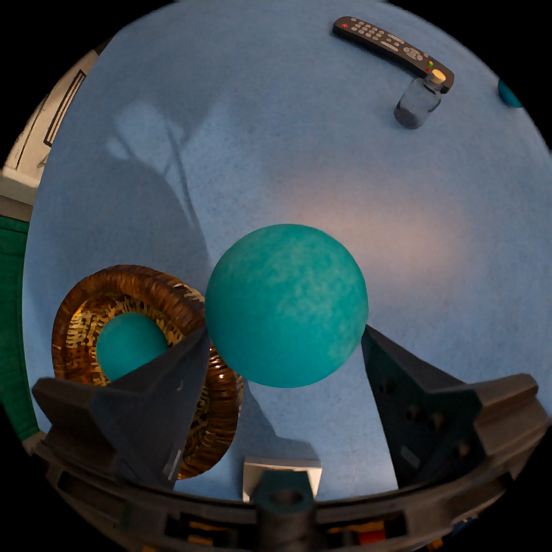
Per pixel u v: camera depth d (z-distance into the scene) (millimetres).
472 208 273
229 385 191
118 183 273
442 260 273
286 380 99
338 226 273
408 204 273
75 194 273
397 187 273
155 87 273
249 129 273
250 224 273
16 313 747
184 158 273
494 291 273
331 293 90
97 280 189
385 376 97
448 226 273
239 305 92
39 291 272
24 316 272
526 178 273
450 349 272
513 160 273
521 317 273
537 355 272
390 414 91
